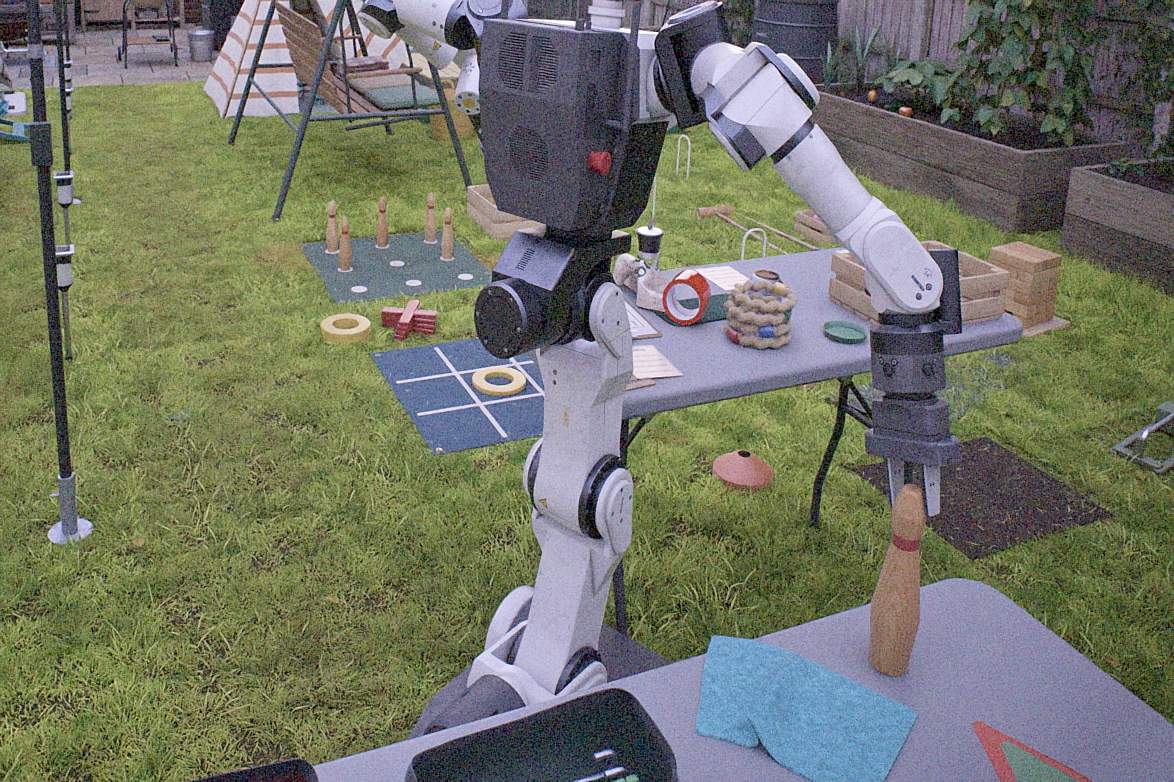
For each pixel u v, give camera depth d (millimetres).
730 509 2999
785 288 2283
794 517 2974
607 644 2180
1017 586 2710
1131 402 3700
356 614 2556
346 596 2621
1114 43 6074
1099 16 6124
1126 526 2977
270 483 3091
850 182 1259
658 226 5509
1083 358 4084
